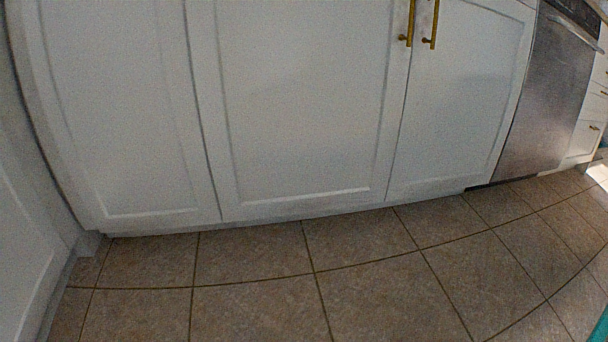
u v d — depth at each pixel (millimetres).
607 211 748
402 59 495
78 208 558
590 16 440
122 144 488
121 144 487
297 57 468
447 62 520
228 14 398
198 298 587
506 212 823
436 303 561
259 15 410
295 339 510
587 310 413
